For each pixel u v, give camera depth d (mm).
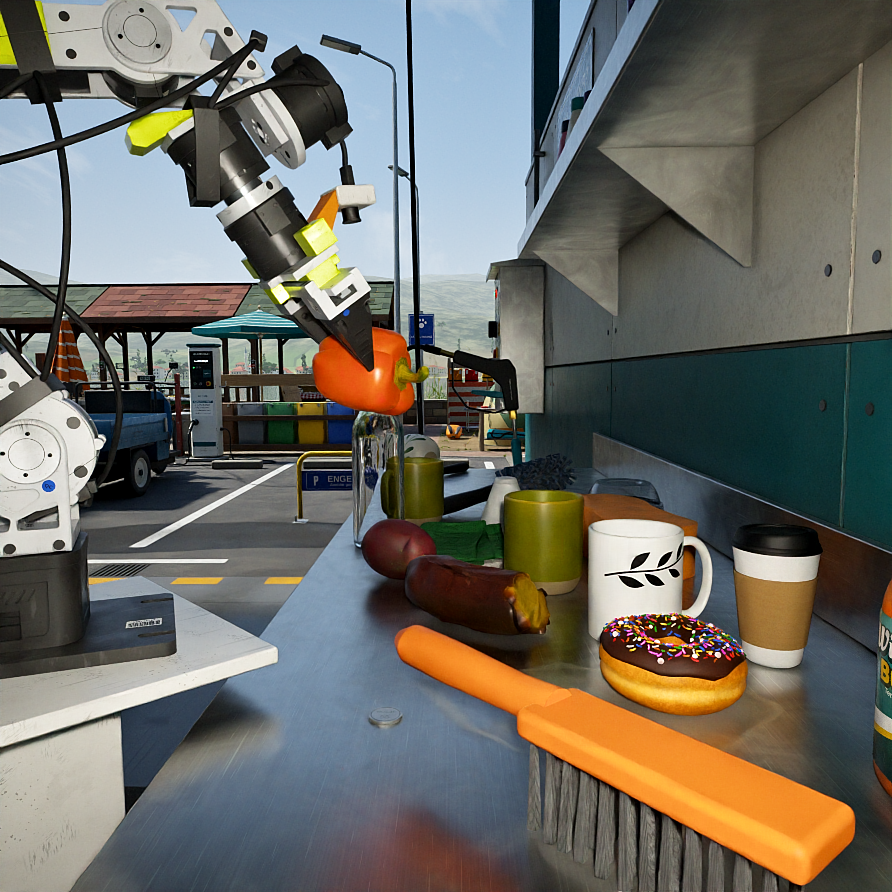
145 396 7328
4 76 499
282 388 12109
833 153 687
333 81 561
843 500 678
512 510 765
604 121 769
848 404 670
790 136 774
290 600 752
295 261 573
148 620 559
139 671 488
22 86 519
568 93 2216
